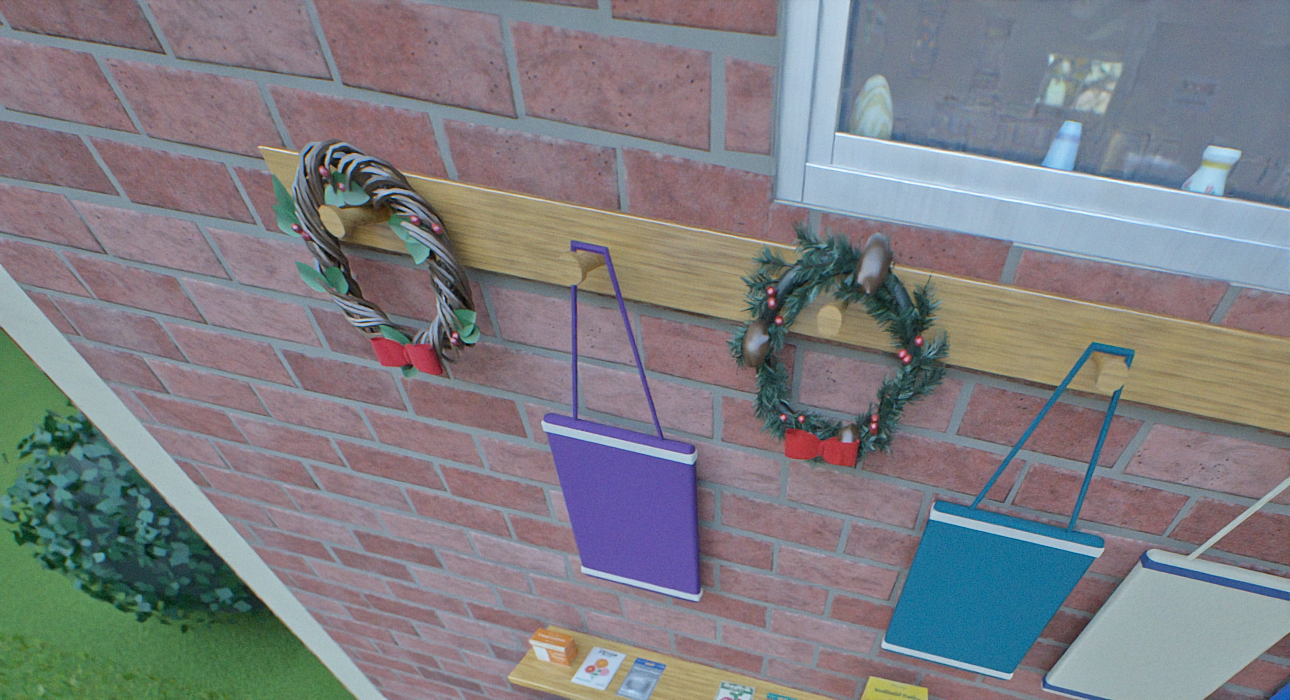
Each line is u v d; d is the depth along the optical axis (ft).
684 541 2.776
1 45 2.001
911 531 2.621
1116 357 1.821
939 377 1.954
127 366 3.083
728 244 1.854
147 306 2.730
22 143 2.262
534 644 3.628
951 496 2.429
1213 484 2.105
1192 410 1.883
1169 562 2.198
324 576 4.300
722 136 1.695
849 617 3.169
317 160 1.870
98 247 2.542
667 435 2.548
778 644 3.522
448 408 2.750
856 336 1.971
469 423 2.789
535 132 1.805
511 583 3.738
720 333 2.136
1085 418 2.043
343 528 3.752
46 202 2.433
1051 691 2.941
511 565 3.602
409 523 3.522
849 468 2.284
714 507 2.810
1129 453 2.104
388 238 2.123
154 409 3.302
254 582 4.650
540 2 1.571
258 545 4.203
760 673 3.824
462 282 2.097
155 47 1.886
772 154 1.698
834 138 1.694
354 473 3.302
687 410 2.425
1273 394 1.790
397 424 2.914
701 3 1.491
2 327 3.097
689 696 3.697
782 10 1.487
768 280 1.840
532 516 3.198
